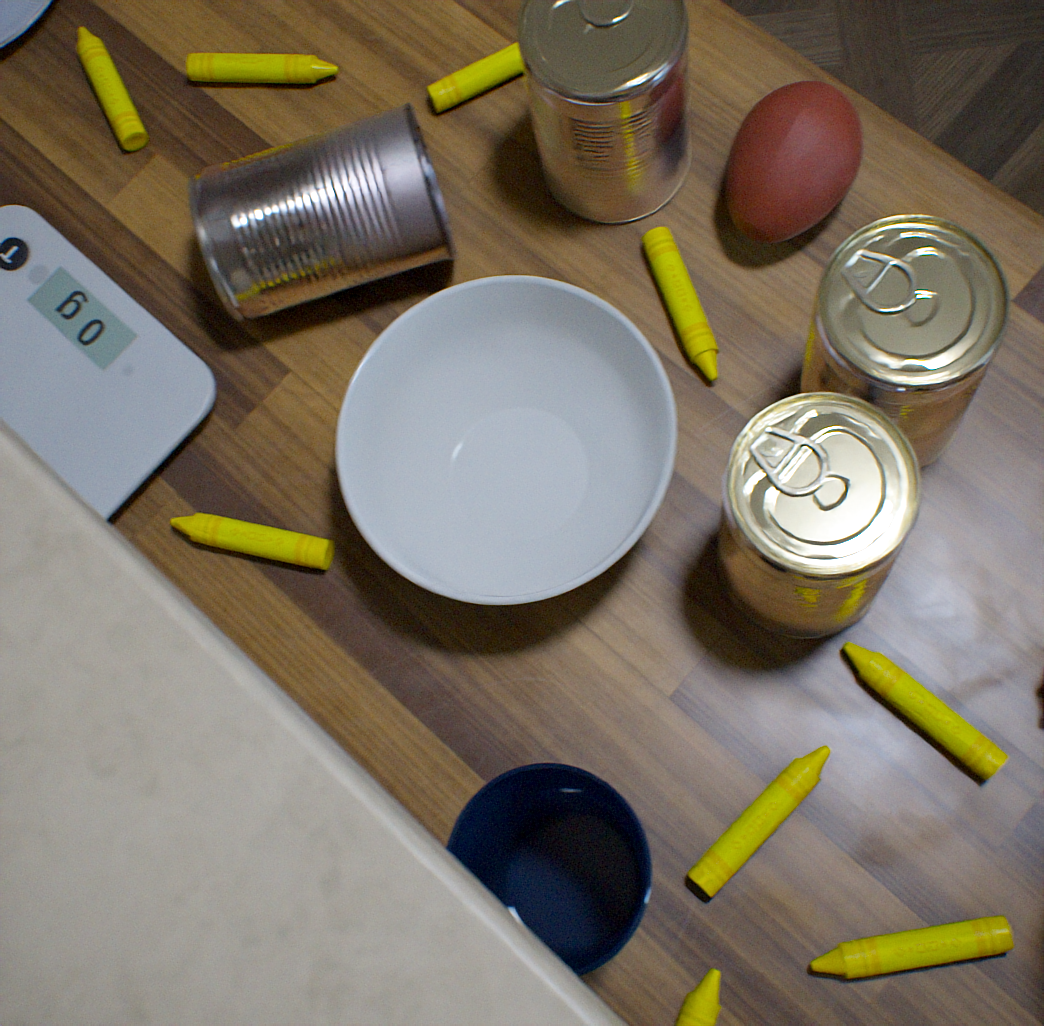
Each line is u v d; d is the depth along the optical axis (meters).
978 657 0.601
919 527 0.621
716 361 0.647
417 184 0.625
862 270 0.544
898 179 0.670
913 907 0.576
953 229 0.543
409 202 0.627
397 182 0.624
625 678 0.619
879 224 0.547
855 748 0.597
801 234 0.668
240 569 0.658
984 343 0.529
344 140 0.634
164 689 0.237
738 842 0.579
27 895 0.230
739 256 0.669
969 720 0.594
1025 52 1.672
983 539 0.615
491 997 0.216
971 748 0.577
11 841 0.233
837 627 0.602
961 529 0.618
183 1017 0.221
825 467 0.522
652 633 0.623
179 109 0.736
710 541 0.632
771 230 0.635
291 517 0.662
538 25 0.596
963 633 0.605
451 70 0.721
